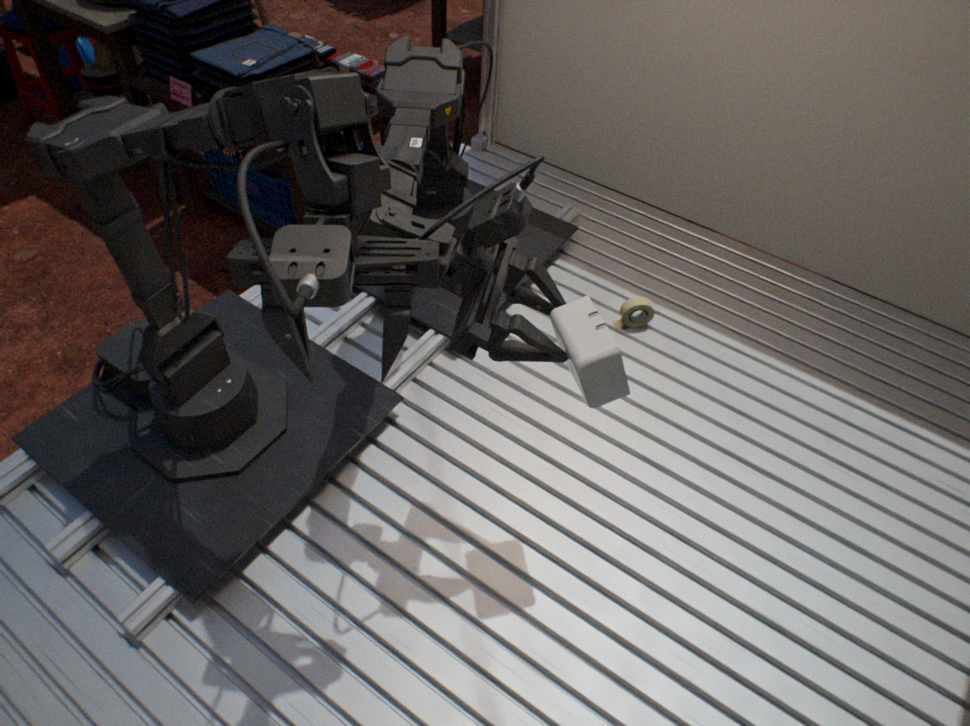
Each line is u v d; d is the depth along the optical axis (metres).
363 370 1.063
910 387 1.090
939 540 0.910
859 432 1.022
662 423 1.017
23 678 0.733
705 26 1.135
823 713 0.746
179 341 0.814
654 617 0.814
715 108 1.208
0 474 0.872
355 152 0.487
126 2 2.118
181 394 0.844
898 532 0.907
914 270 1.169
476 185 1.364
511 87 1.439
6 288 2.383
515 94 1.444
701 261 1.288
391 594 0.820
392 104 0.796
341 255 0.401
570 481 0.941
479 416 1.014
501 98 1.472
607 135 1.372
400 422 0.997
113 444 0.905
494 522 0.906
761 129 1.182
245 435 0.915
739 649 0.792
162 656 0.757
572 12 1.259
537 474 0.946
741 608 0.838
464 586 0.831
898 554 0.884
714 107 1.208
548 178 1.459
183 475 0.868
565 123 1.414
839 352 1.137
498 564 0.852
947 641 0.807
